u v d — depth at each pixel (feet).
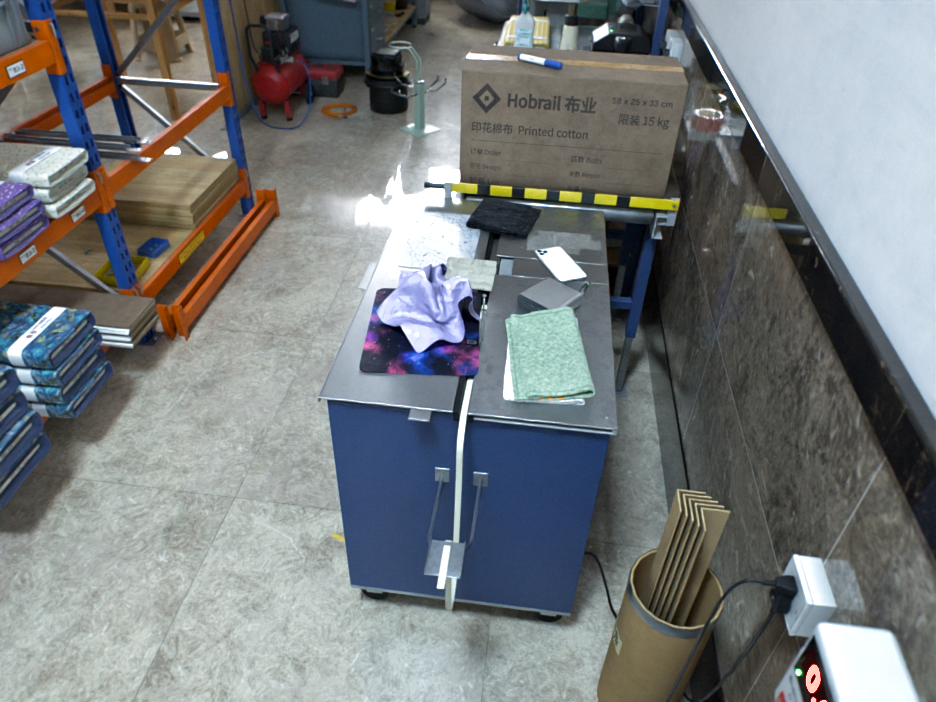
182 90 16.261
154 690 5.338
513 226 6.126
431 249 5.866
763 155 4.938
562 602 5.463
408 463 4.699
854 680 2.359
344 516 5.144
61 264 8.942
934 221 2.905
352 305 9.503
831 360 3.593
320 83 15.947
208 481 6.985
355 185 12.488
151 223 9.815
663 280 8.363
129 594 5.973
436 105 15.946
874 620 2.935
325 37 16.373
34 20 6.400
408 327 4.784
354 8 15.899
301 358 8.568
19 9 6.202
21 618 5.771
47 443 6.346
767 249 4.751
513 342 4.812
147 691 5.330
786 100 4.865
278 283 9.883
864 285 3.457
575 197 6.520
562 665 5.586
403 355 4.717
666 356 7.671
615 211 6.604
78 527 6.502
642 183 6.442
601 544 6.520
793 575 3.468
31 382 6.403
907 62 3.258
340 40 16.371
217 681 5.406
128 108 10.750
